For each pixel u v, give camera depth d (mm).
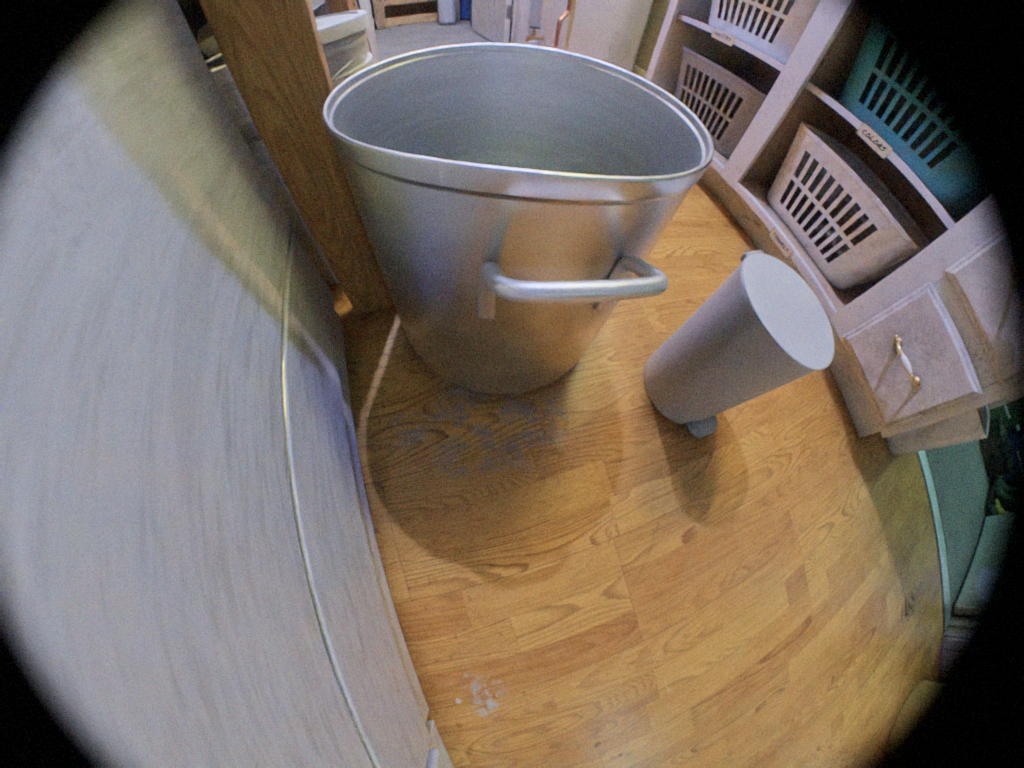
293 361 283
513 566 429
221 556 121
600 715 337
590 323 336
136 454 88
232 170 186
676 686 349
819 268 534
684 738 306
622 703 344
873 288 374
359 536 329
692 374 402
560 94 318
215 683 78
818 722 263
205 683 73
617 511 460
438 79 291
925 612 301
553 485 473
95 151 57
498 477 476
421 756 212
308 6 128
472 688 358
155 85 81
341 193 325
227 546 129
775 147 532
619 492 470
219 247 172
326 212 342
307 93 200
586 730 328
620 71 250
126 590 61
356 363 535
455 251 216
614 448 495
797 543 428
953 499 420
